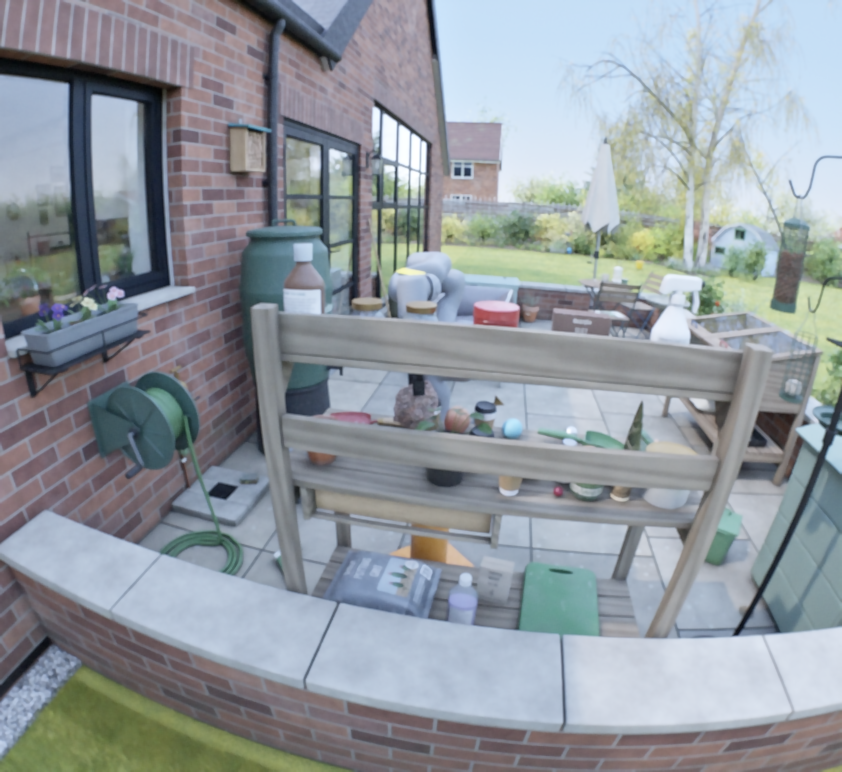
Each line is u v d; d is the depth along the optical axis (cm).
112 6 131.3
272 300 234.9
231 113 230.7
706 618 153.5
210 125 214.7
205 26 190.4
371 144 488.4
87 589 107.4
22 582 119.6
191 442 176.3
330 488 110.0
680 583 95.1
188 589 114.7
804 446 148.0
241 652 97.4
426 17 713.7
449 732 93.3
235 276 262.0
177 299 211.7
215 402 253.3
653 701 83.6
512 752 92.8
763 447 240.1
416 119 718.1
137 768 98.1
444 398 152.9
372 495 108.2
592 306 575.2
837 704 68.6
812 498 137.6
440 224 1087.2
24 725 97.0
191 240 216.6
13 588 118.9
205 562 184.1
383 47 497.8
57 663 125.5
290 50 280.3
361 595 131.1
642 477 89.6
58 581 107.6
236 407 276.8
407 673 95.6
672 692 85.0
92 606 104.5
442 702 88.1
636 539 138.8
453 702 88.1
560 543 205.0
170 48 171.0
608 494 106.9
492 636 106.2
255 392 270.9
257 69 246.4
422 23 688.3
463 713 85.6
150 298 193.1
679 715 78.7
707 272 1363.6
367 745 103.0
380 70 499.0
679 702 82.0
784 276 90.7
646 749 85.3
